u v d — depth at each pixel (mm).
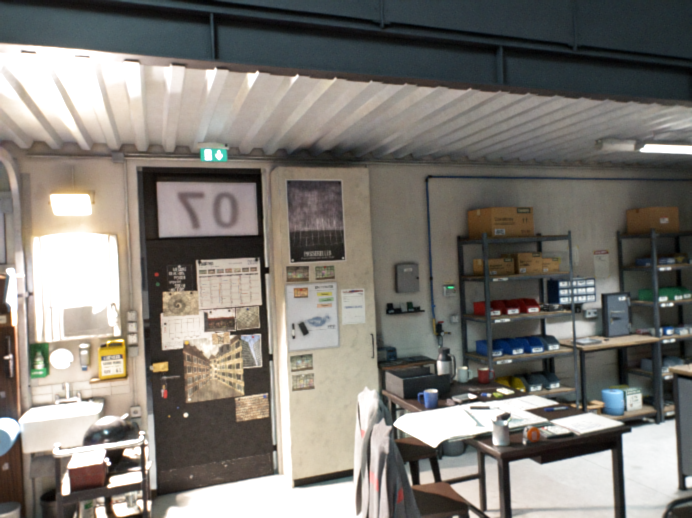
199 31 2492
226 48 2533
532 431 2430
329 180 4384
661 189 6097
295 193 4284
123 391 4118
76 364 4017
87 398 4037
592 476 4224
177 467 4260
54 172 3994
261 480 4439
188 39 2474
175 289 4283
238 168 4462
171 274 4275
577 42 3180
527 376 5250
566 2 3158
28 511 3809
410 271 4919
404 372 3574
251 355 4479
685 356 5919
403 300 4956
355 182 4463
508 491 2370
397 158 4966
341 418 4377
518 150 4867
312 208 4330
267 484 4353
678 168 6196
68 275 3932
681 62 3505
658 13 3411
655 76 3475
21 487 3649
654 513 3593
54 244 3909
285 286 4229
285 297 4235
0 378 3620
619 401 5248
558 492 3971
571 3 3171
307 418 4279
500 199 5346
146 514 2579
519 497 3918
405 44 2858
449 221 5141
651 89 3460
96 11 2343
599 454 4672
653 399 5725
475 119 3691
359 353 4443
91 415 3666
